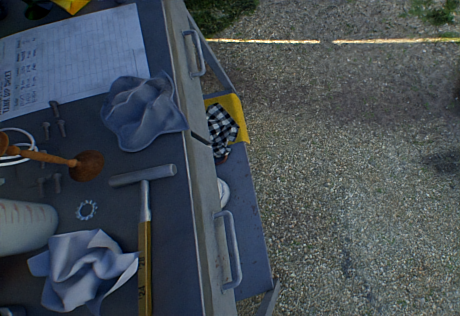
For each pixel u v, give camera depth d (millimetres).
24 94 464
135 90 416
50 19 519
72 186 411
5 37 506
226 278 496
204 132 594
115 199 404
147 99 432
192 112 552
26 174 418
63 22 516
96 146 432
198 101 616
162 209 398
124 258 349
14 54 493
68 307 307
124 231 388
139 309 343
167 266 372
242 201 1104
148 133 424
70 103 459
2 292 361
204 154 552
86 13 524
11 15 525
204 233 447
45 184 413
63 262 330
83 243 361
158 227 390
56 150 431
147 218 380
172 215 395
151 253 378
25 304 357
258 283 1003
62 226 392
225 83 1231
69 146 433
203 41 935
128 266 349
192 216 394
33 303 358
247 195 1112
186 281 366
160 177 400
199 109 606
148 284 356
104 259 348
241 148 1183
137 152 428
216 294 436
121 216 395
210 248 457
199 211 418
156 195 405
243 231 1064
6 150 306
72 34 506
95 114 451
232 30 1611
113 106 409
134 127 414
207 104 1259
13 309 334
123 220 394
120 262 344
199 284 364
